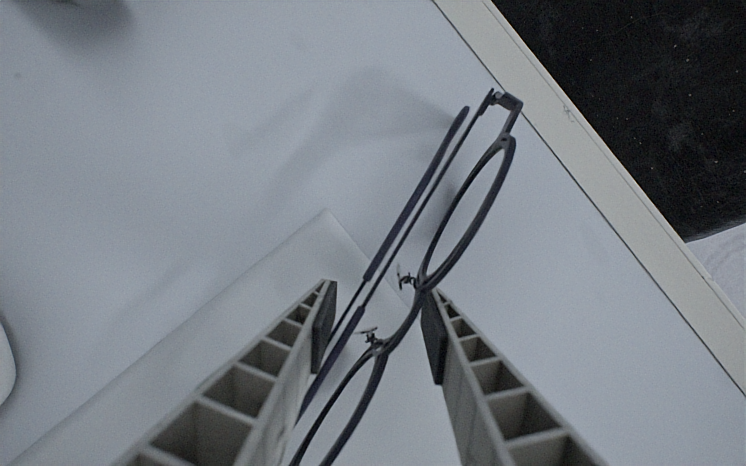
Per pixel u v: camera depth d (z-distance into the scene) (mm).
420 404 123
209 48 129
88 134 128
